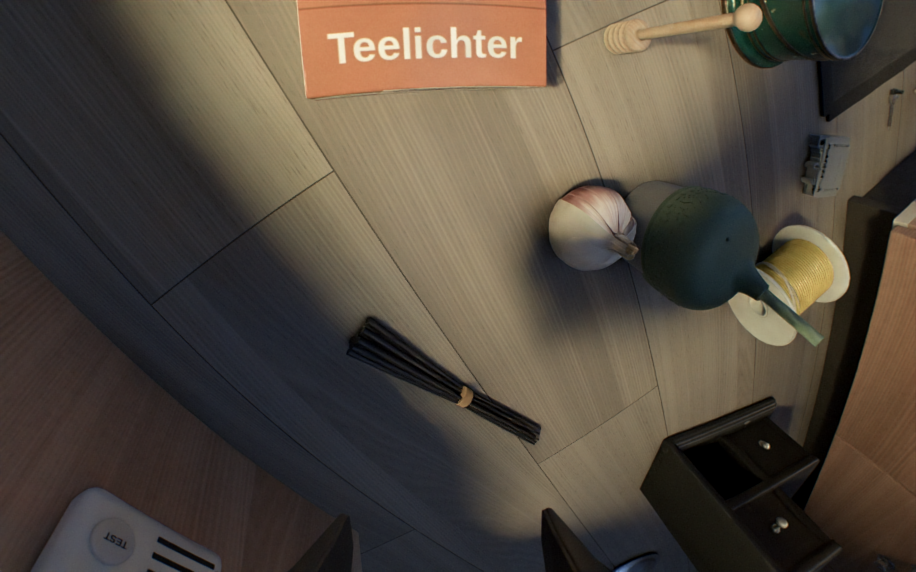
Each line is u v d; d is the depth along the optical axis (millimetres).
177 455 222
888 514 436
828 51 194
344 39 150
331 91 158
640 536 580
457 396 298
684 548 395
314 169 216
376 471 331
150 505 181
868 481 458
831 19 186
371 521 362
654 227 238
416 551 409
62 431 156
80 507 131
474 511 398
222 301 232
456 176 241
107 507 140
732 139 284
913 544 402
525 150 245
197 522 204
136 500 175
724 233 207
